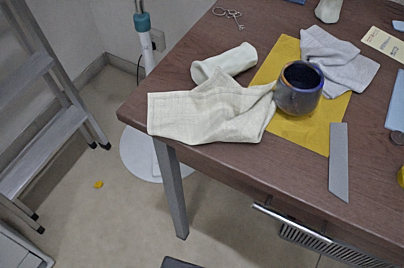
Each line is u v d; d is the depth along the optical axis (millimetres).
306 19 693
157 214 1210
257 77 588
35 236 1145
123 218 1198
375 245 523
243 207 1229
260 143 508
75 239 1145
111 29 1449
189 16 1164
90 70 1566
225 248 1138
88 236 1153
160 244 1144
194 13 1141
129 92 1558
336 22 690
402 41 658
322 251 1087
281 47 636
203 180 1294
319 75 499
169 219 1199
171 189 808
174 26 1239
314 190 461
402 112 542
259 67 604
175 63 608
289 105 500
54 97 1424
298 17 696
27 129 1335
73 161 1335
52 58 985
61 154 1354
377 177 473
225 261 1111
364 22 693
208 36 654
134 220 1194
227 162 488
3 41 1073
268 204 540
